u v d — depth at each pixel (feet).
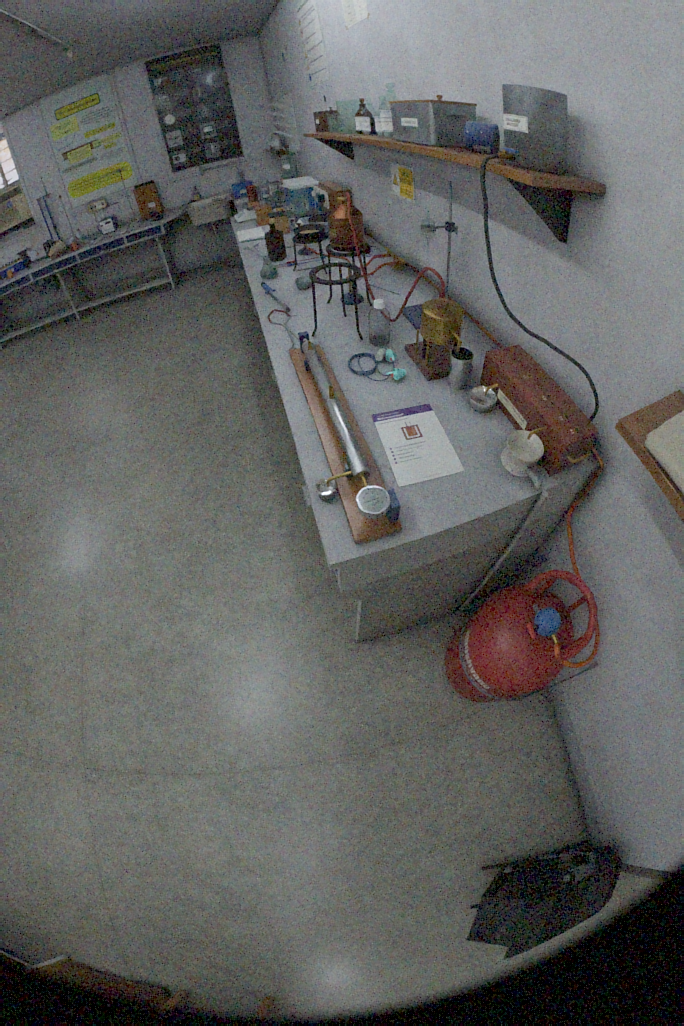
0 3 1.793
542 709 2.639
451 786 2.326
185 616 4.390
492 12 1.342
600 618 2.100
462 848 1.679
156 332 9.891
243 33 7.341
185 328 9.729
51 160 9.122
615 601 1.938
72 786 2.616
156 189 10.545
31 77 5.375
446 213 3.450
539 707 2.671
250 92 9.029
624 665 1.683
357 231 3.512
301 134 7.738
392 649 3.698
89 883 1.493
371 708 3.237
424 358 3.174
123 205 10.863
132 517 5.661
